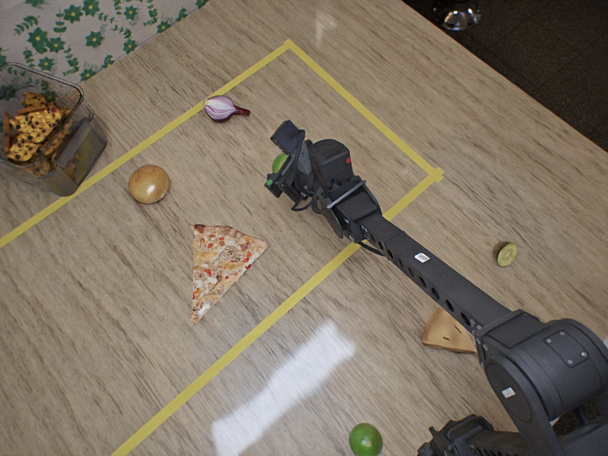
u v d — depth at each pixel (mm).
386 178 1076
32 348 950
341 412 886
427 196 1055
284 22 1268
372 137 1119
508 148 1096
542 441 378
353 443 838
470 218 1031
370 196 732
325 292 976
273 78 1197
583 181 1058
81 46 1130
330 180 744
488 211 1036
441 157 1093
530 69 2160
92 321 967
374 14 1269
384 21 1259
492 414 877
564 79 2133
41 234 1047
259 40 1247
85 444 879
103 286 996
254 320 958
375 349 929
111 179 1096
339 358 924
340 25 1258
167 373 923
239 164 1102
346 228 727
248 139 1128
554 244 1002
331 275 990
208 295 973
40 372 931
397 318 951
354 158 1099
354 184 755
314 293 976
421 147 1105
